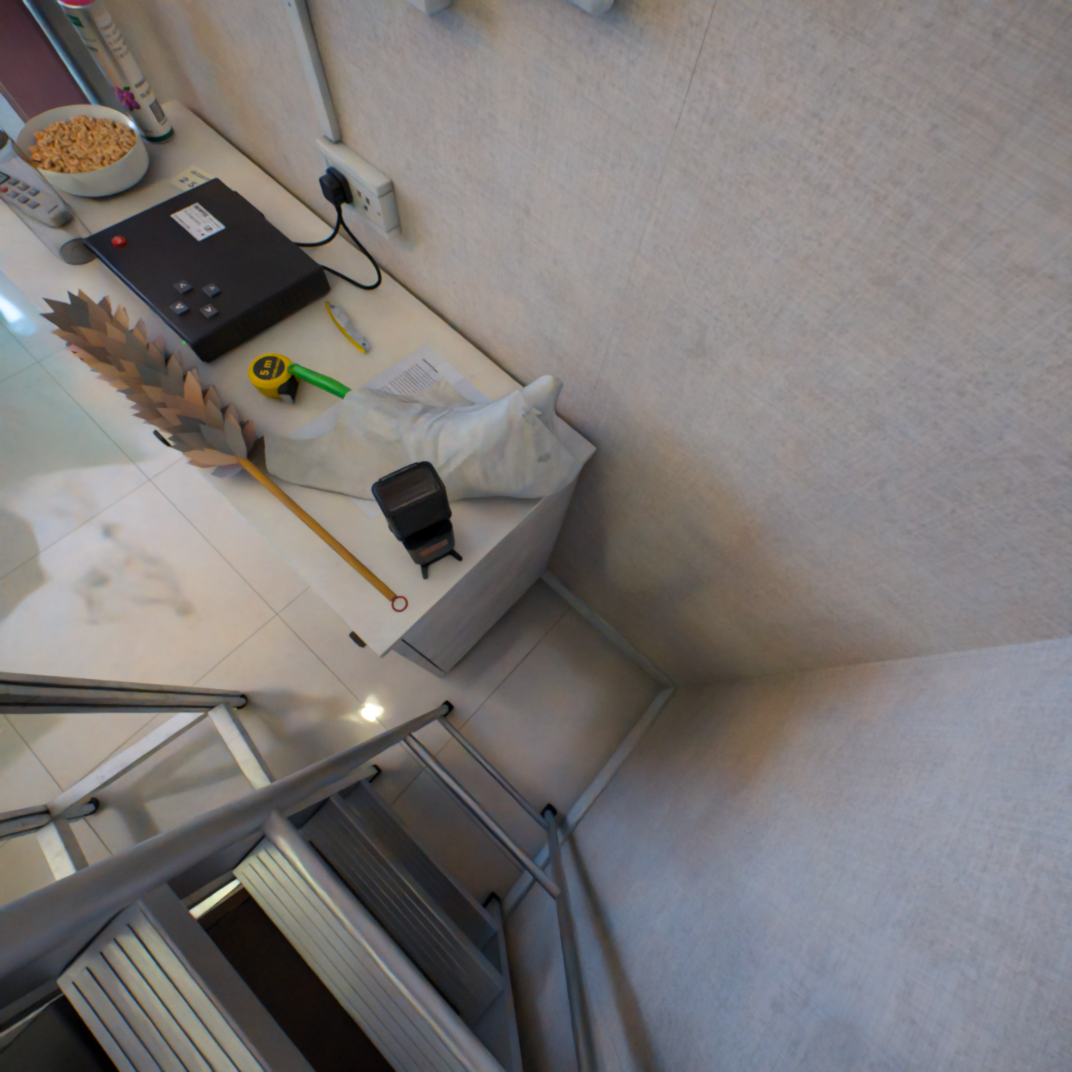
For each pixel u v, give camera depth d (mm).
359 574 605
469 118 473
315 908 512
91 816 1129
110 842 1115
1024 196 258
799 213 336
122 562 1338
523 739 1293
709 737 890
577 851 1019
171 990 290
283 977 631
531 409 563
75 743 1176
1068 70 222
